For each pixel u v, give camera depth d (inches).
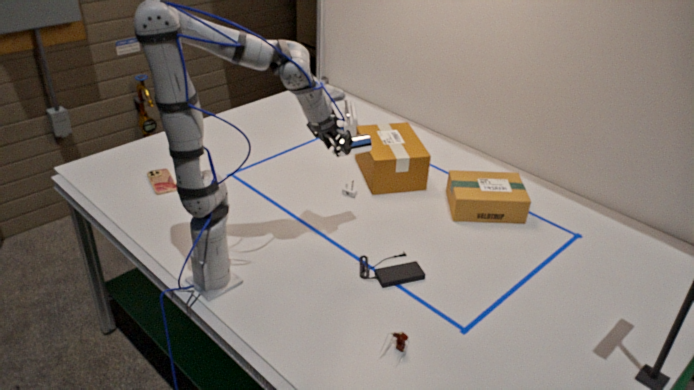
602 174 79.83
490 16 83.15
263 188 81.41
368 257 69.92
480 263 69.88
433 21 90.33
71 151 122.04
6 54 106.28
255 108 102.39
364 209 78.20
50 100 114.85
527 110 84.37
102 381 92.26
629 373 57.10
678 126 70.83
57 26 109.57
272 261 68.59
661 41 68.79
